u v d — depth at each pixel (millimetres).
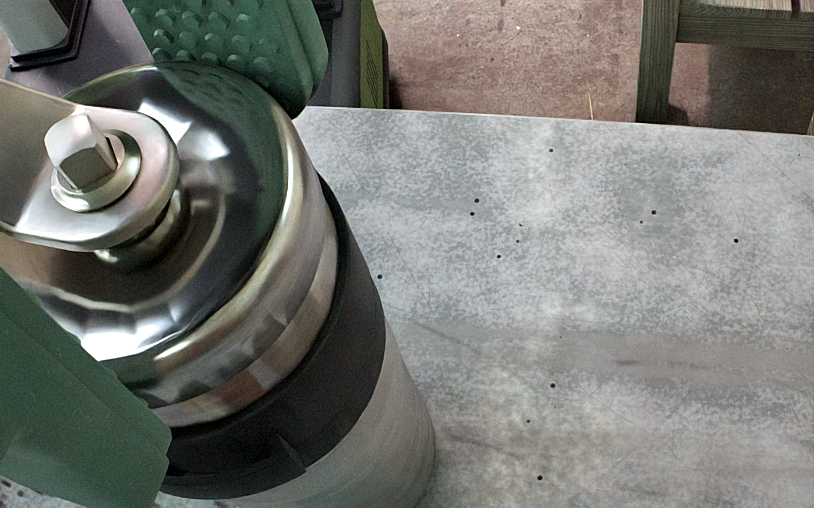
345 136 263
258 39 122
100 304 109
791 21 1032
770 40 1069
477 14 1402
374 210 250
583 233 236
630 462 207
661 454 206
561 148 249
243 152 116
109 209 106
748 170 237
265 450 134
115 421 93
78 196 105
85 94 125
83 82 1100
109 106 123
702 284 224
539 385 219
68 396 84
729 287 223
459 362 225
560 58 1337
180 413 118
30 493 227
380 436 165
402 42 1399
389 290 238
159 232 112
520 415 217
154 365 105
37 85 1113
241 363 113
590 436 211
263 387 122
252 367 116
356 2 1101
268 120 117
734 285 223
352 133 263
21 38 1095
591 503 204
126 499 99
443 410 220
